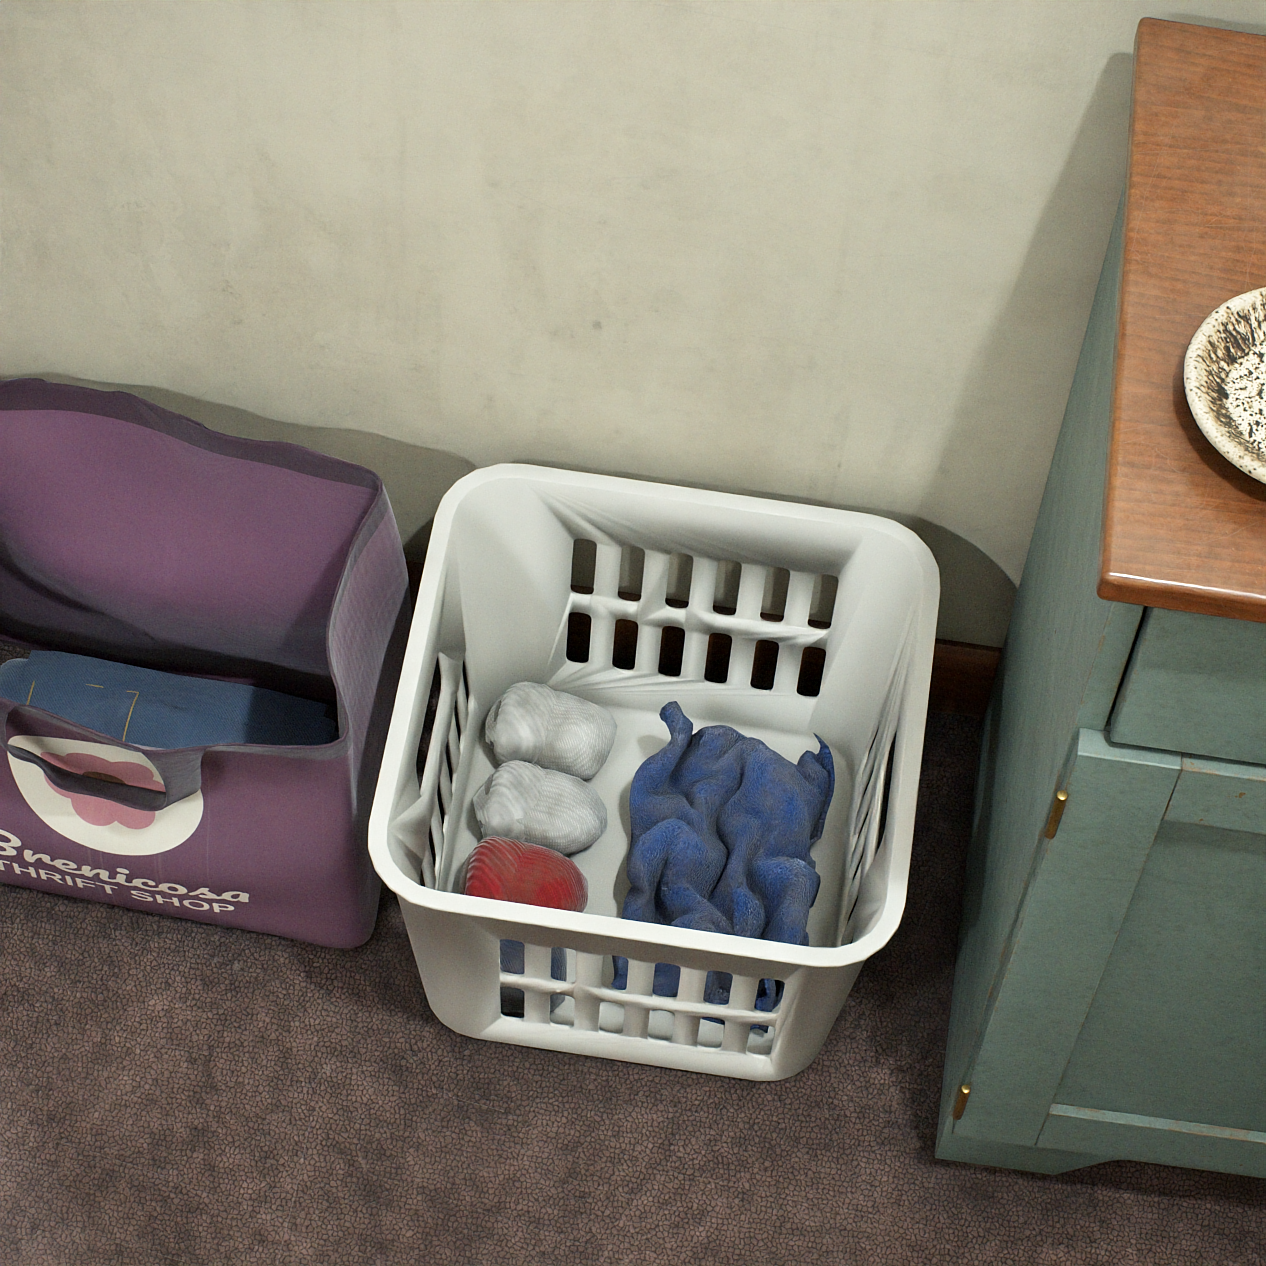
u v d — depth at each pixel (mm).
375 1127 2311
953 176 2005
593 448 2312
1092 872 1887
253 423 2348
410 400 2296
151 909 2377
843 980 2168
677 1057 2318
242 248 2174
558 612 2415
